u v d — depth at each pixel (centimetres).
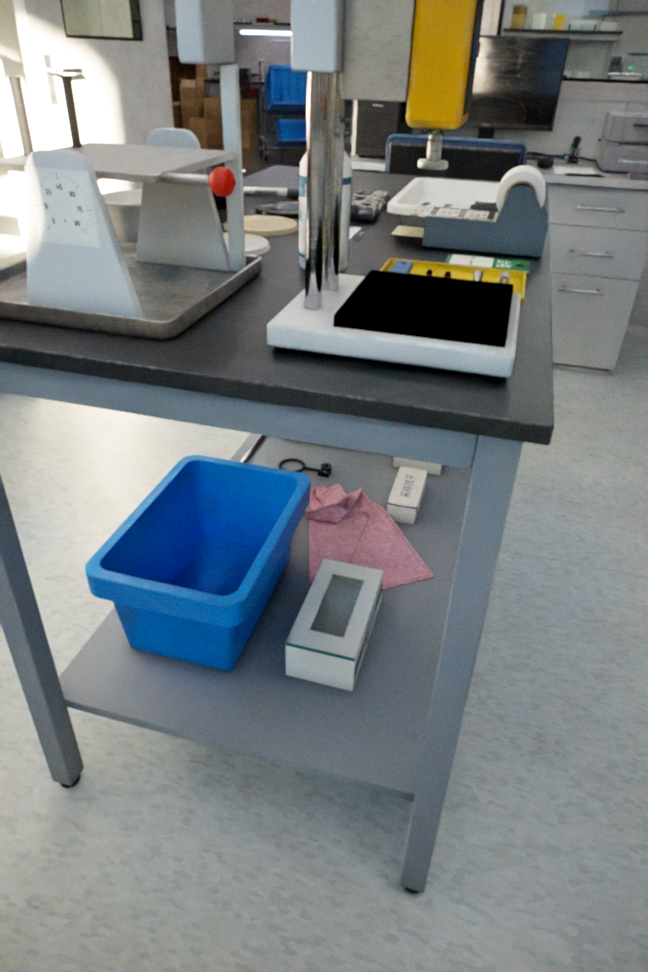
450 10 53.4
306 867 107.1
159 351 66.1
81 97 260.9
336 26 54.7
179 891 103.5
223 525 140.7
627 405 254.3
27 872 105.3
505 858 109.2
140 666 115.3
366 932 99.4
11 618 94.1
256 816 114.0
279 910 101.6
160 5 298.2
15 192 232.9
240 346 67.8
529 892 104.8
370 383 61.1
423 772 87.1
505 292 71.8
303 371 63.0
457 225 101.2
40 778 118.8
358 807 115.8
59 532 178.6
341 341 63.8
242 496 136.2
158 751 124.0
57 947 96.6
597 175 239.9
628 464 217.0
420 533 149.6
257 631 123.0
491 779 121.0
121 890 103.4
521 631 152.5
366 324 63.8
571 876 107.1
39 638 99.0
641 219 243.4
